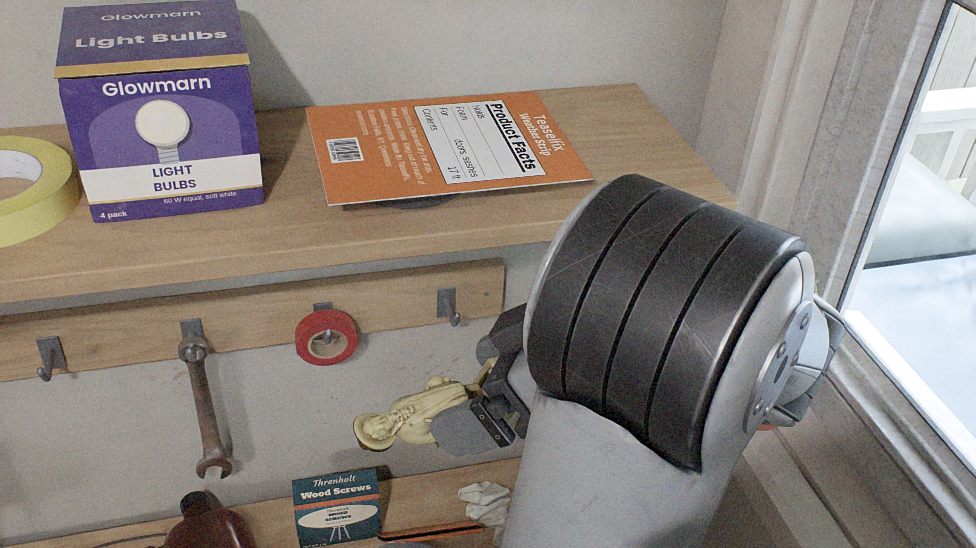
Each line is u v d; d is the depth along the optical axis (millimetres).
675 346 313
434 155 713
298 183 726
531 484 381
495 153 720
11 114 767
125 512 1075
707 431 320
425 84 849
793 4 773
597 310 327
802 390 518
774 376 337
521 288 1030
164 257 640
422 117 762
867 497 824
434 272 964
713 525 1050
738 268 315
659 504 351
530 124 762
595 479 352
